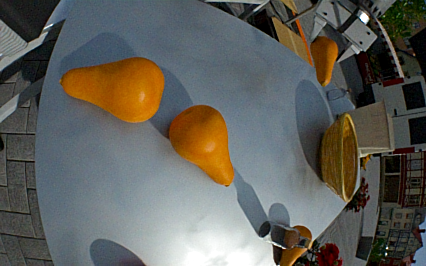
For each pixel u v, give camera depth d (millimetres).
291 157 348
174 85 219
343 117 370
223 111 258
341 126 351
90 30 159
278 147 324
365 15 160
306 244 200
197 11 254
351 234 2765
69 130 145
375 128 437
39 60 436
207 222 223
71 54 146
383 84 2730
